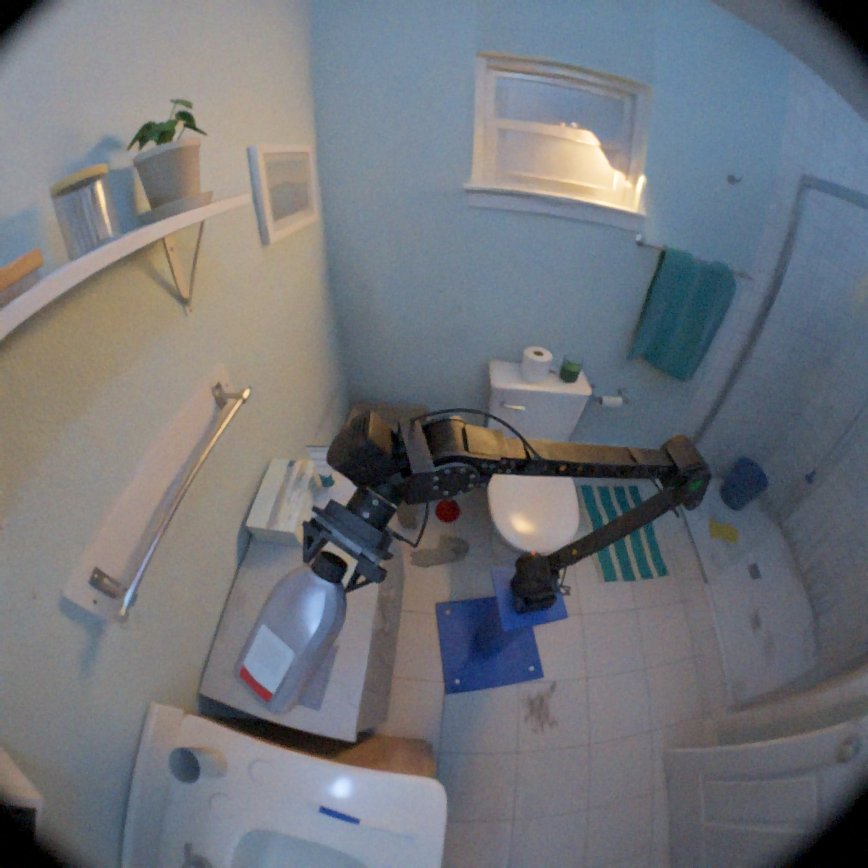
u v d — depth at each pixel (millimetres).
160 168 272
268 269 771
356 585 360
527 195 927
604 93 690
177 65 257
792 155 518
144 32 154
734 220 811
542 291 1184
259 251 712
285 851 265
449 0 489
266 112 559
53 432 257
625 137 786
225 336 639
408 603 1382
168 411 489
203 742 352
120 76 176
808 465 1259
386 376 1532
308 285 1032
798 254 782
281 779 332
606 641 1187
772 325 1046
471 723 984
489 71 711
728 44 333
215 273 567
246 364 735
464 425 383
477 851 557
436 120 804
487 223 1036
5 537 170
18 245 158
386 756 540
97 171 178
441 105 766
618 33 473
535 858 501
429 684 1113
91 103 161
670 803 535
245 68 416
